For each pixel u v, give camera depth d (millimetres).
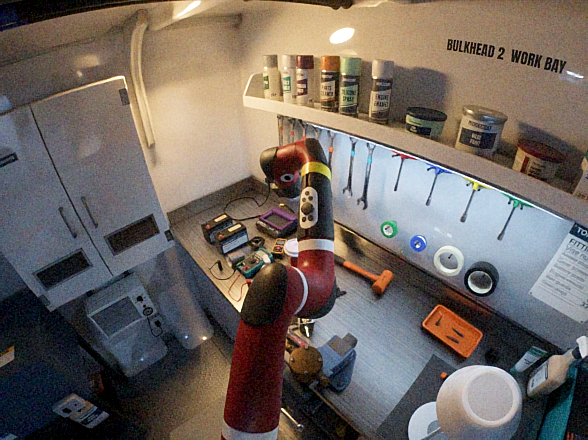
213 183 1572
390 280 1088
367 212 1122
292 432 1343
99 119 779
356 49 832
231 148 1552
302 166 767
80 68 831
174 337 1848
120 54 918
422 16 624
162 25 829
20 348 710
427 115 643
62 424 1072
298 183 863
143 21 697
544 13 406
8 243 687
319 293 552
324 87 875
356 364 833
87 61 836
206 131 1390
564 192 418
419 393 730
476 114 530
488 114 530
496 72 561
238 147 1583
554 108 492
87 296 1255
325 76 850
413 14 638
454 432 431
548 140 534
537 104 519
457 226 833
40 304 914
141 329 1612
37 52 660
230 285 1122
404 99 799
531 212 626
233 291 1096
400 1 597
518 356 780
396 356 845
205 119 1353
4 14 252
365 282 1122
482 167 537
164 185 1354
